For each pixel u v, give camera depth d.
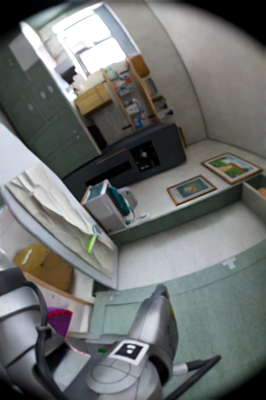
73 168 1.530
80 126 1.223
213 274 0.372
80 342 0.098
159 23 0.652
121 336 0.100
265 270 0.259
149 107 1.475
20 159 0.376
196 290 0.362
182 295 0.373
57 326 0.259
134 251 0.870
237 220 0.632
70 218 0.557
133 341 0.070
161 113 1.453
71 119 1.164
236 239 0.560
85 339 0.100
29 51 0.545
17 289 0.075
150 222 0.824
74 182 1.624
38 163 0.463
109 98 1.151
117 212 0.940
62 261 0.784
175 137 1.290
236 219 0.640
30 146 1.295
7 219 0.908
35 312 0.073
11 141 0.342
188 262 0.629
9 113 0.979
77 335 0.108
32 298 0.080
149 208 1.168
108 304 0.464
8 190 0.304
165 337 0.079
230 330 0.196
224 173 0.978
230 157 1.099
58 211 0.499
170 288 0.417
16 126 1.104
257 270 0.280
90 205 0.872
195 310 0.306
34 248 0.716
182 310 0.328
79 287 0.833
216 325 0.231
